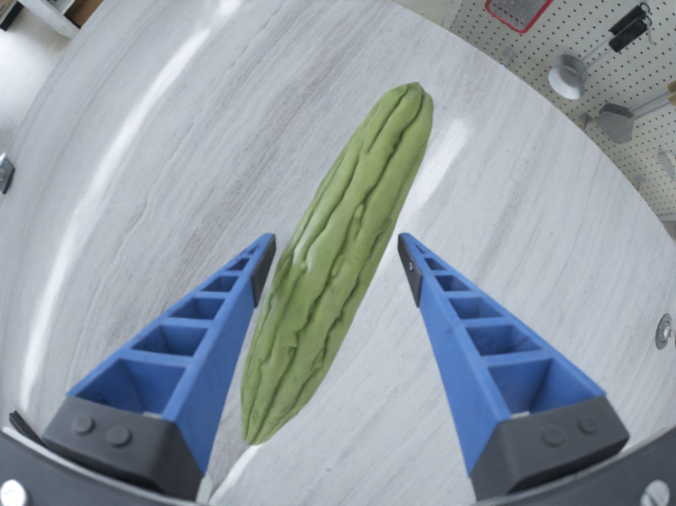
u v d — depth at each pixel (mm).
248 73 455
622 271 443
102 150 458
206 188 454
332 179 138
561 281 445
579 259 445
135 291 455
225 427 451
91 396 53
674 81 311
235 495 450
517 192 447
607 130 561
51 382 457
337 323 126
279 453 450
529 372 62
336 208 130
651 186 636
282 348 121
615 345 442
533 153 447
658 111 431
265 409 125
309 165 452
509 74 449
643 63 371
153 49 458
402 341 449
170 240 455
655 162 558
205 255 454
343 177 134
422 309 104
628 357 441
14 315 460
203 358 65
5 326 461
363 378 449
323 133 452
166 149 456
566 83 529
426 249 124
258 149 454
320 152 452
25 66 1305
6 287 461
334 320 127
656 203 664
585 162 445
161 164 456
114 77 459
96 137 459
